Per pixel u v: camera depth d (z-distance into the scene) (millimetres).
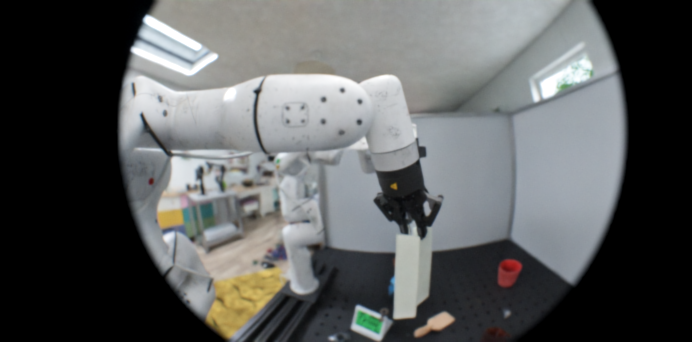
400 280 235
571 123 398
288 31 1219
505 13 899
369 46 1566
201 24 793
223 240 1584
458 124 920
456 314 340
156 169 116
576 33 553
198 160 1986
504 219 790
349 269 702
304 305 394
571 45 645
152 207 106
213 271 993
